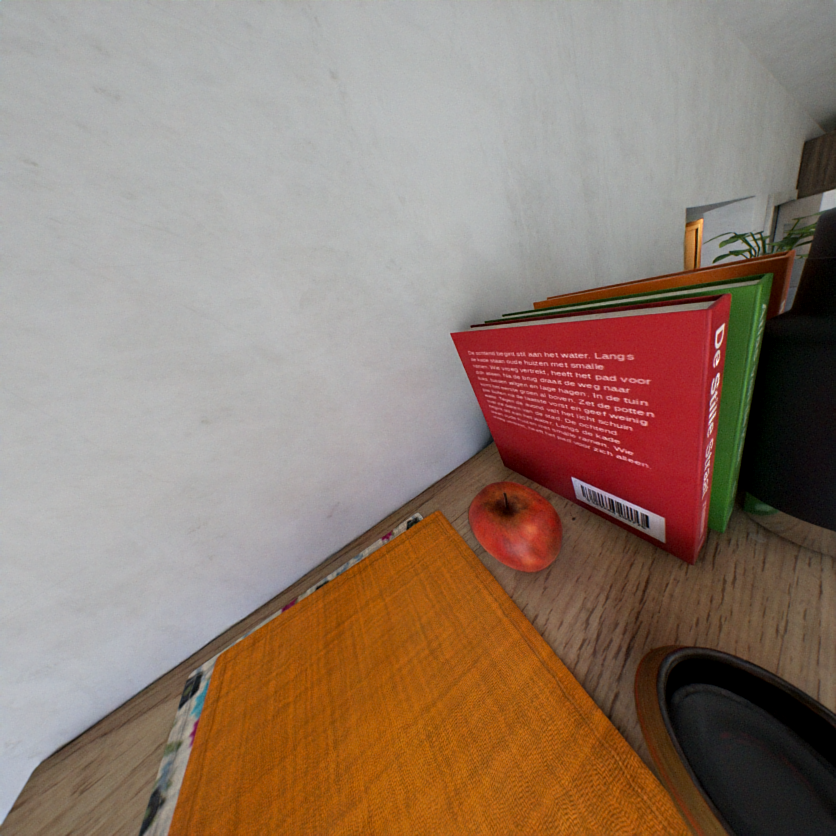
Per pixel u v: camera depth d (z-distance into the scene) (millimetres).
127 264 144
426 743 120
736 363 115
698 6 477
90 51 127
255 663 171
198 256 159
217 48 150
